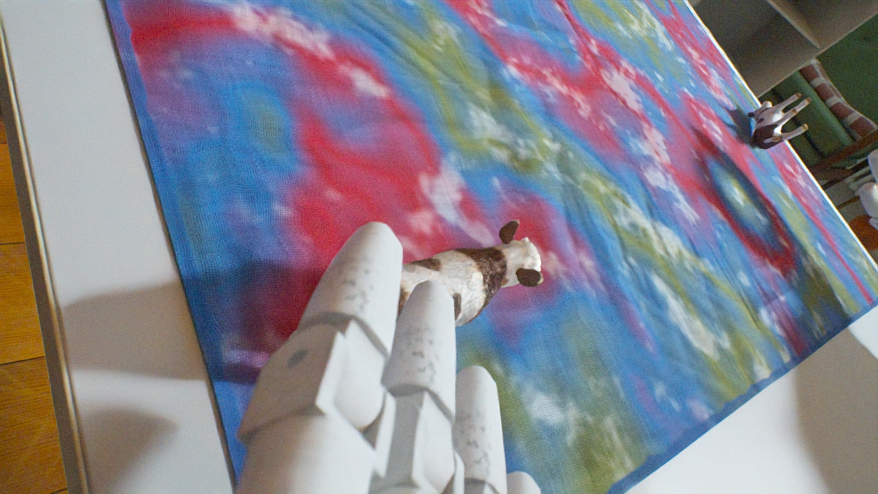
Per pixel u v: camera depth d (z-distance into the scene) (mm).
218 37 185
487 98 263
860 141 2239
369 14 242
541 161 263
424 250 189
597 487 181
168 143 155
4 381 708
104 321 124
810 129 2355
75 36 156
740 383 263
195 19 184
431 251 191
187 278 139
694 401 235
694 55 504
